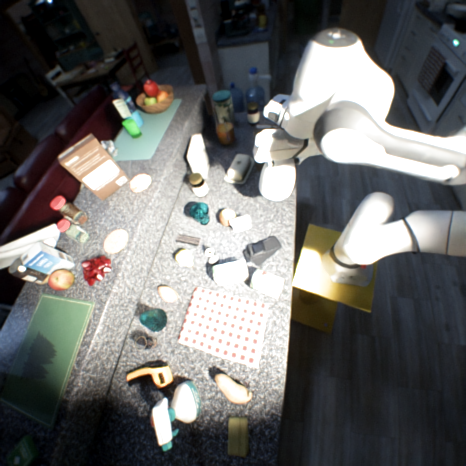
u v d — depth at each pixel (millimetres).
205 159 1046
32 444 434
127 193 829
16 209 1449
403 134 258
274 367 607
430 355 1178
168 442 392
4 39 3998
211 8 1842
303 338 1394
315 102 340
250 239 839
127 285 731
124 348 718
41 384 511
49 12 3484
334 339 1352
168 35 4400
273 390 578
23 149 3429
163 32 4462
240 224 823
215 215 932
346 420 1119
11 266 599
